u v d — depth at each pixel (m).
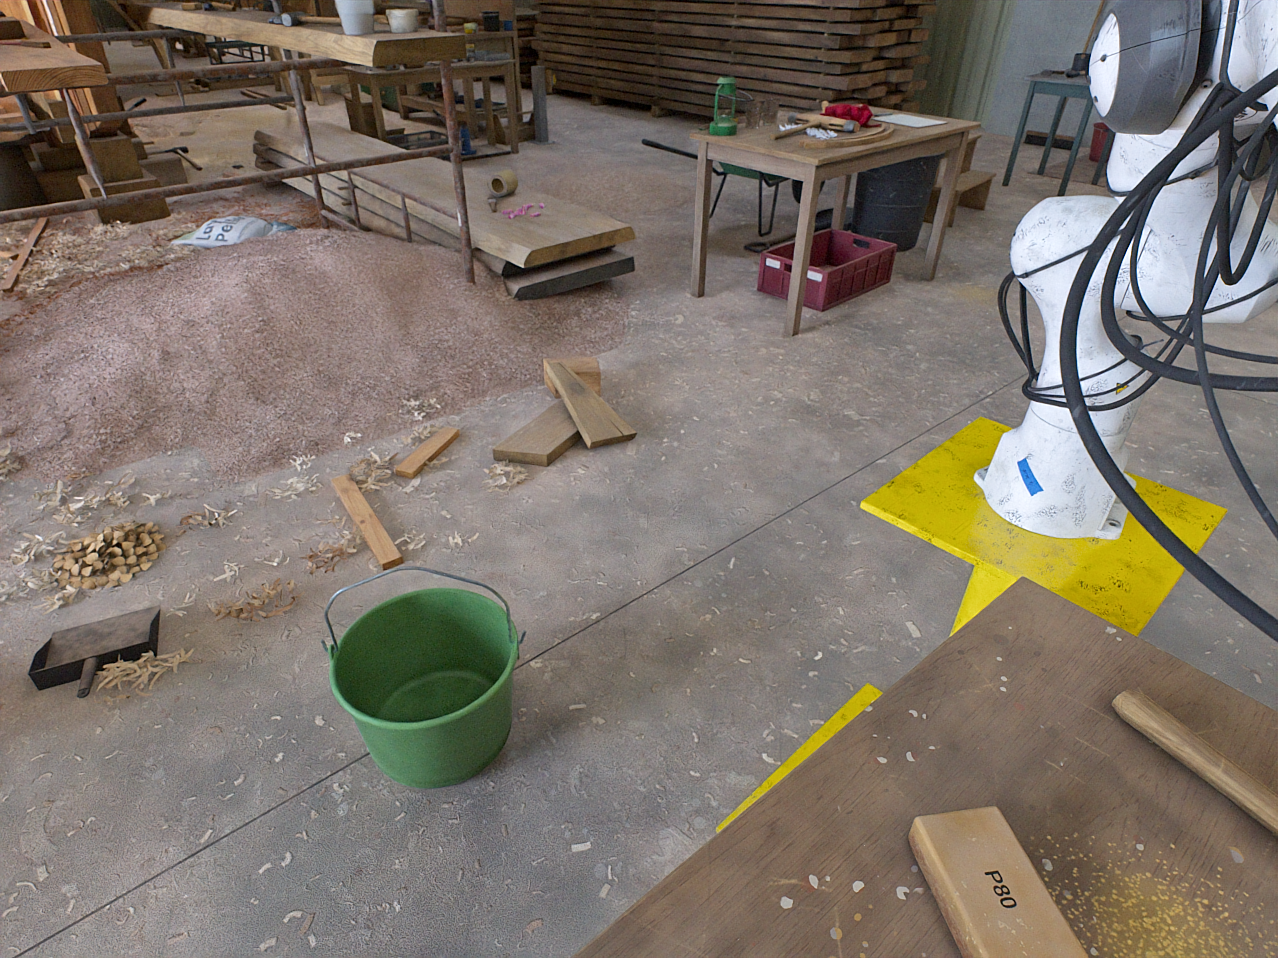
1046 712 0.672
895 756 0.636
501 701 1.534
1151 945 0.514
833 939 0.518
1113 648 0.733
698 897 0.542
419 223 4.063
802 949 0.513
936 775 0.621
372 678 1.681
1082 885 0.547
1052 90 5.128
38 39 2.755
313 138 5.461
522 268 3.586
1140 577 0.892
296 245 3.270
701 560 2.155
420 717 1.707
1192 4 0.480
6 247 4.539
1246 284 0.737
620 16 7.979
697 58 7.513
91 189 4.718
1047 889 0.516
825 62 6.330
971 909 0.505
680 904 0.538
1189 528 0.967
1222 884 0.547
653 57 7.827
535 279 3.556
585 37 8.580
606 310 3.657
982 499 1.021
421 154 3.011
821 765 0.630
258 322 2.944
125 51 14.303
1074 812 0.594
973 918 0.500
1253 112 0.519
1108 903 0.537
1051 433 0.910
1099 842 0.574
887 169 4.107
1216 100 0.456
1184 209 0.691
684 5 7.286
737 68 7.069
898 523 0.989
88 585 2.069
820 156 2.985
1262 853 0.566
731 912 0.534
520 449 2.554
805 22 6.369
